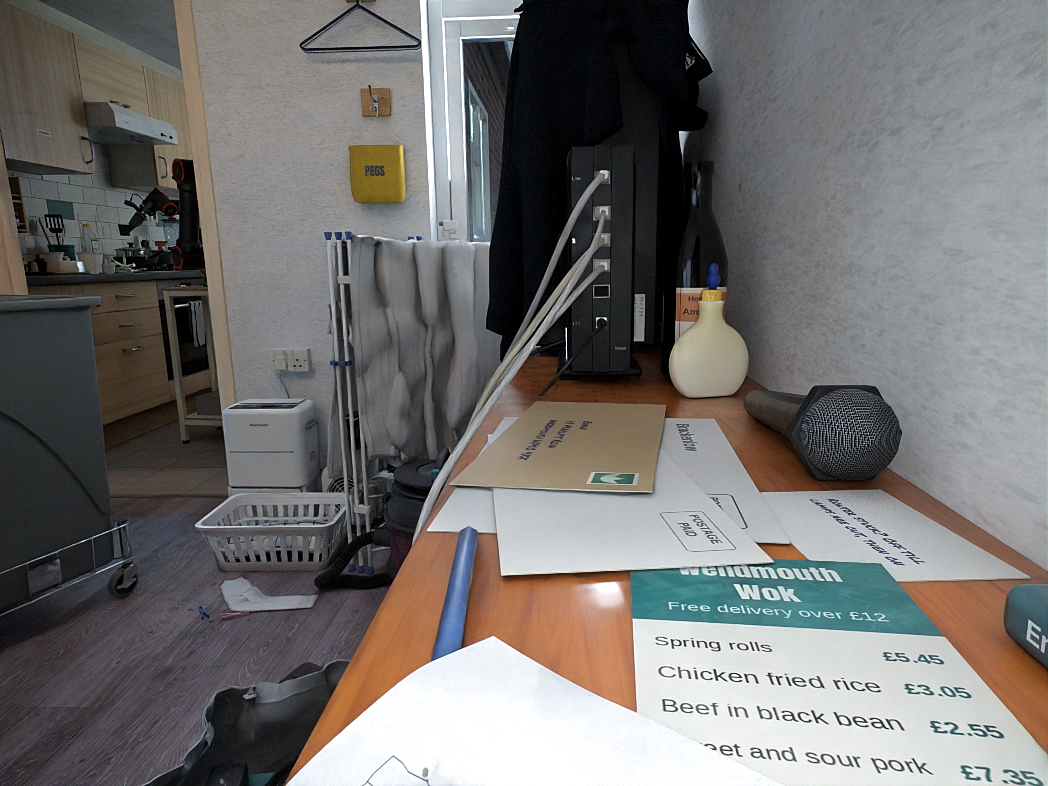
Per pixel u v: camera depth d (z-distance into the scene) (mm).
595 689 199
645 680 202
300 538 2175
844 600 245
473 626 234
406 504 1852
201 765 1067
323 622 1848
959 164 331
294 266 2508
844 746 174
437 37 2439
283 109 2402
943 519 322
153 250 4618
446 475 362
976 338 316
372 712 180
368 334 1972
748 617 235
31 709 1528
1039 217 276
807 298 533
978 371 315
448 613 228
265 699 1041
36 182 3836
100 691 1582
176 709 1510
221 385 2605
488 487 373
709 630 227
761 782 162
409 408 2037
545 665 211
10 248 2745
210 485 3001
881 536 302
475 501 352
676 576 265
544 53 824
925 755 171
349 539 2124
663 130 833
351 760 168
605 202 631
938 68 350
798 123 555
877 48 417
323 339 2555
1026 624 211
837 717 185
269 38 2359
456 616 226
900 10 390
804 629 227
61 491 1831
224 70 2390
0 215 2708
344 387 2088
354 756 169
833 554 285
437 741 171
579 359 661
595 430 480
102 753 1385
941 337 345
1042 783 163
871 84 425
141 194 4747
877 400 358
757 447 444
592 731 180
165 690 1577
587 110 816
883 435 348
